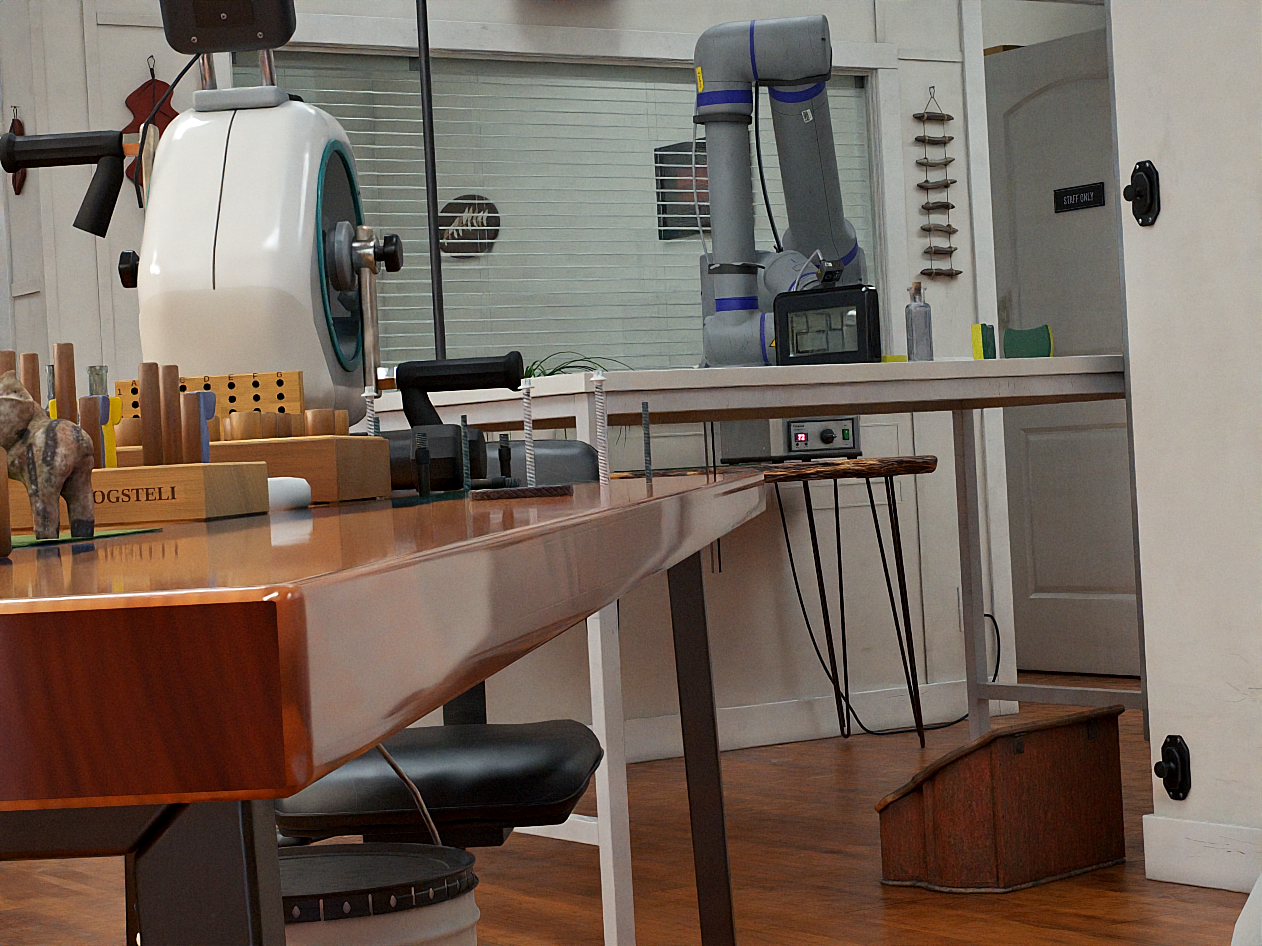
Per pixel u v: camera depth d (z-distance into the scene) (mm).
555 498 1693
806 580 7180
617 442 6857
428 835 3187
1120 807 4839
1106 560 8503
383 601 658
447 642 751
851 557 7266
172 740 553
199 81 6240
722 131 5288
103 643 554
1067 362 4668
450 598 761
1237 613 4460
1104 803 4804
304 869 2620
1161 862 4619
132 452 2099
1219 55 4433
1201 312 4495
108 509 1585
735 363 5335
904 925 4333
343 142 2815
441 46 6583
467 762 3101
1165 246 4558
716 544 7020
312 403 2623
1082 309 8539
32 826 769
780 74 5277
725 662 7026
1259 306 4386
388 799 3080
